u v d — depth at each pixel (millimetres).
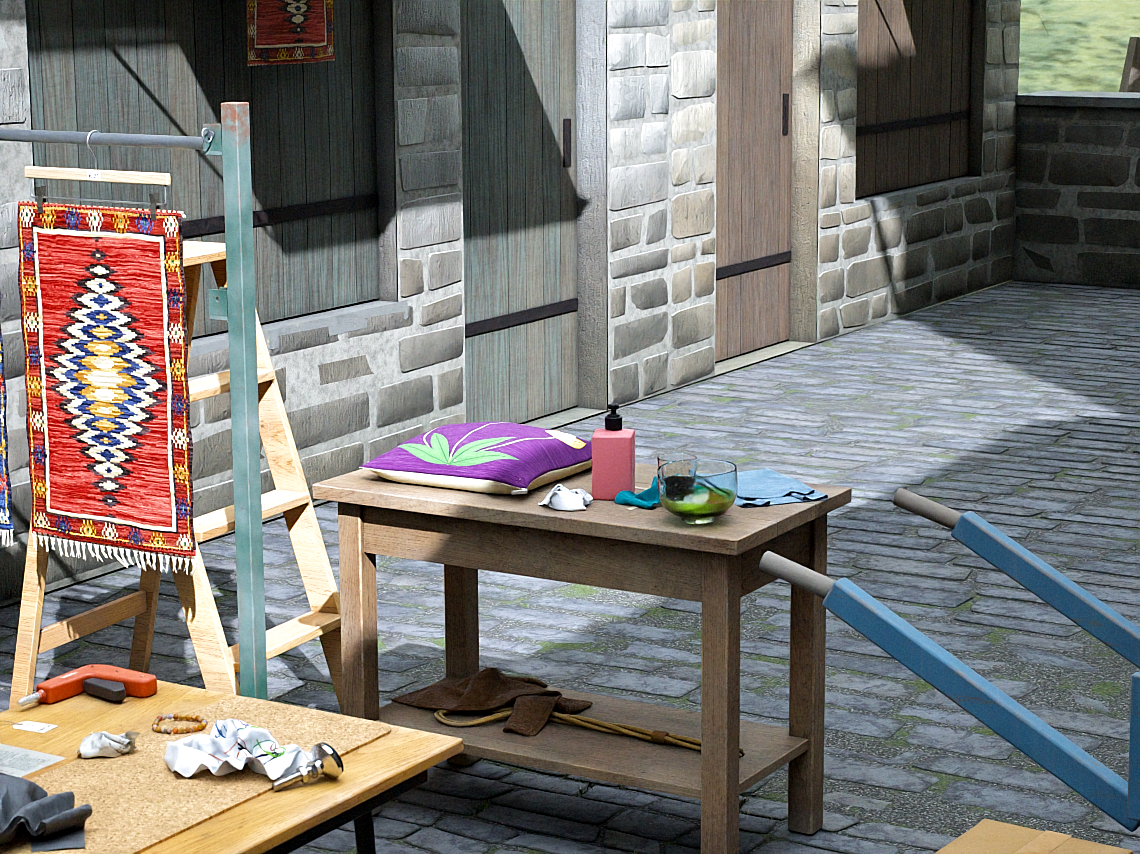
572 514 4482
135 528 4871
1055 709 5572
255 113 7368
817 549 4666
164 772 2935
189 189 7135
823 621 4723
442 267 8189
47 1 6549
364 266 7939
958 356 10519
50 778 2916
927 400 9491
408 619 6379
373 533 4757
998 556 4214
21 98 6385
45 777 2920
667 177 9513
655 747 4694
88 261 4814
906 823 4852
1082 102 12578
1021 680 5804
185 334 4714
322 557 5383
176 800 2837
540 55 8874
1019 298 12302
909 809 4931
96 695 3260
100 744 2981
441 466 4687
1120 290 12580
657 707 4945
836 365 10302
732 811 4446
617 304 9265
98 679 3261
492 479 4615
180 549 4817
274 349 7438
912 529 7358
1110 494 7807
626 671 5900
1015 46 12673
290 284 7601
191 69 7092
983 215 12509
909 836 4770
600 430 4615
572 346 9273
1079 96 12594
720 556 4339
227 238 4597
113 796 2852
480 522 4618
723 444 8651
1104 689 5729
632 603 6522
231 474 7314
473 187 8566
